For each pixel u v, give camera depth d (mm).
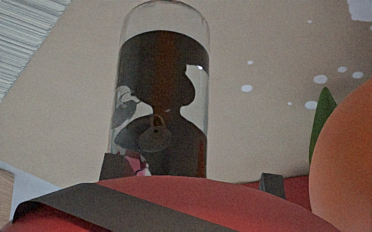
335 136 337
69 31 387
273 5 369
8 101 431
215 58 398
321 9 370
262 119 435
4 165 1947
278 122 437
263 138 449
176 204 129
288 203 139
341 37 384
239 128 442
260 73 406
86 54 399
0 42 327
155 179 137
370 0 363
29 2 309
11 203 1944
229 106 428
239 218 128
